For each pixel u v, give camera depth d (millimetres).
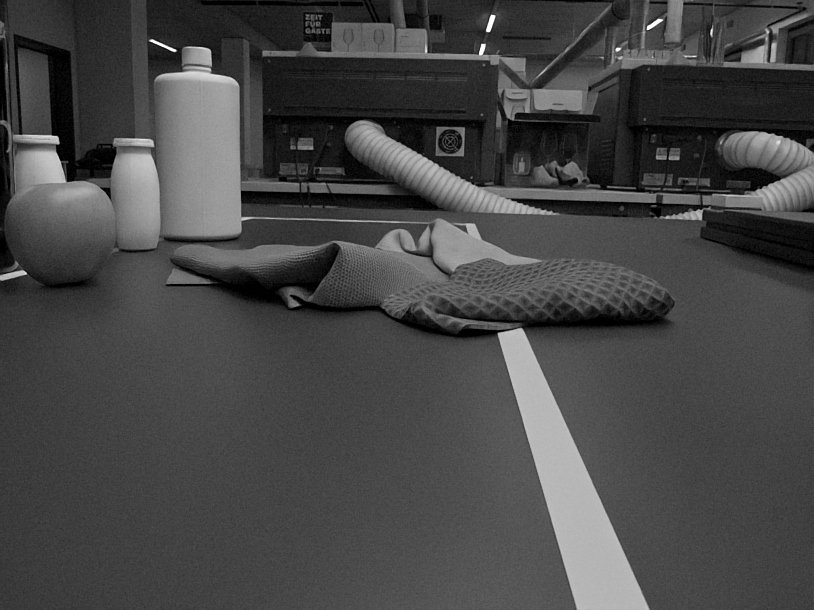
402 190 2063
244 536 156
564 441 216
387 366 294
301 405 243
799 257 685
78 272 453
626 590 138
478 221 1148
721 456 207
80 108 8399
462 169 2233
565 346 335
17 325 347
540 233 955
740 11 10598
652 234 994
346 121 2224
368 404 246
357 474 189
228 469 190
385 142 2003
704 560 150
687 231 1069
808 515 171
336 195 2102
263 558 147
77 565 142
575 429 227
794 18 8924
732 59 11181
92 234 449
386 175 2027
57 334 331
